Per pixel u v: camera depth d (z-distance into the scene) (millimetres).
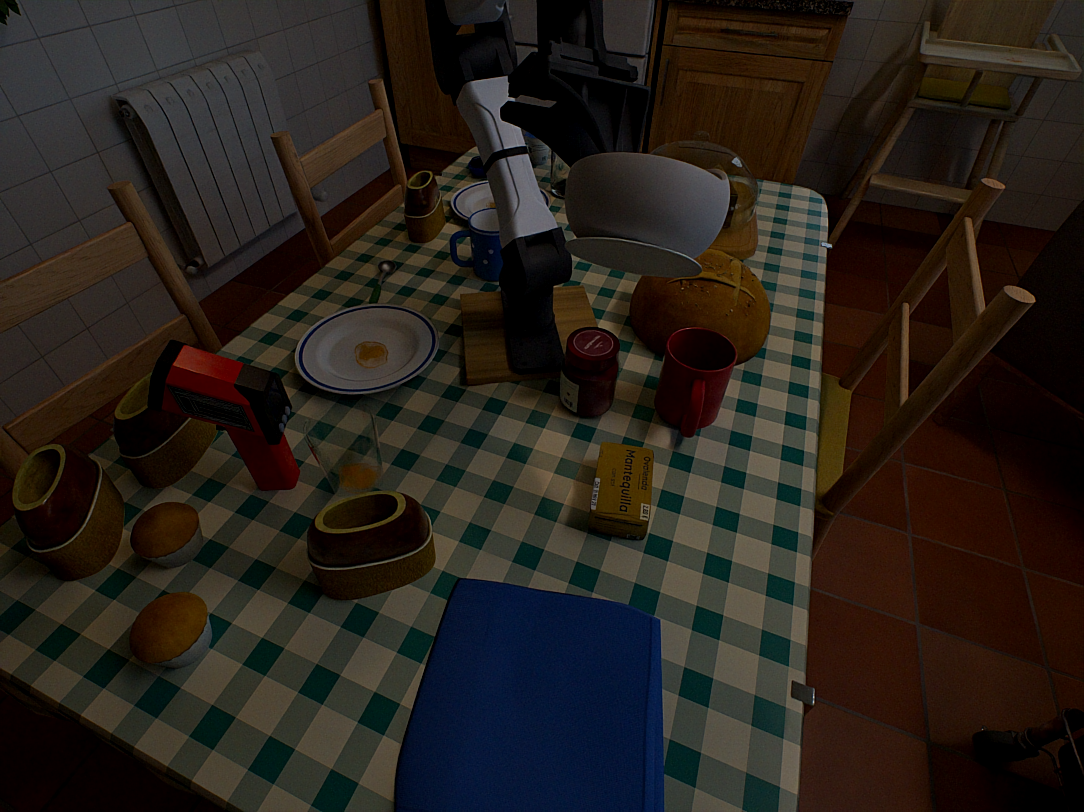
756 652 508
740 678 492
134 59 1734
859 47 2442
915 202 2735
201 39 1914
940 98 2129
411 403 734
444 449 678
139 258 903
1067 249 1297
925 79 2267
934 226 2625
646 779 434
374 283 934
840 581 1356
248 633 519
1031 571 1376
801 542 588
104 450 676
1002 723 1137
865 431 1704
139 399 629
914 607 1310
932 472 1593
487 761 443
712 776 440
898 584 1351
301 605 539
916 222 2653
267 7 2117
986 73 2204
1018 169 2502
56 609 535
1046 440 1680
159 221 1945
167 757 449
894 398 870
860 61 2471
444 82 706
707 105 2275
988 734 1063
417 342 801
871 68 2472
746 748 454
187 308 984
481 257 908
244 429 549
